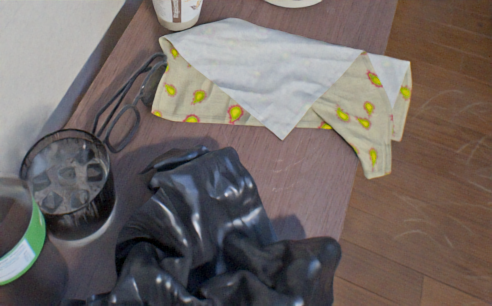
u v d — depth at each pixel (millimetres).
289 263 506
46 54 661
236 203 568
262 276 526
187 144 642
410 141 1511
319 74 693
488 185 1436
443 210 1396
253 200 582
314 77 691
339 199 600
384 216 1387
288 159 629
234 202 567
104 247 572
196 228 538
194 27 734
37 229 435
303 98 667
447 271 1309
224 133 650
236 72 699
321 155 632
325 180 614
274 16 759
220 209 571
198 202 541
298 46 704
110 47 841
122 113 624
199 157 576
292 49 704
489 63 1668
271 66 698
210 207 562
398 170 1460
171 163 583
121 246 548
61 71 711
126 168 624
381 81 688
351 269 1311
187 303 486
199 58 713
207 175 566
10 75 600
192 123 658
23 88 634
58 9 655
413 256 1329
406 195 1420
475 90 1610
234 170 581
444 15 1783
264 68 699
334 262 515
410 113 1564
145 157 632
